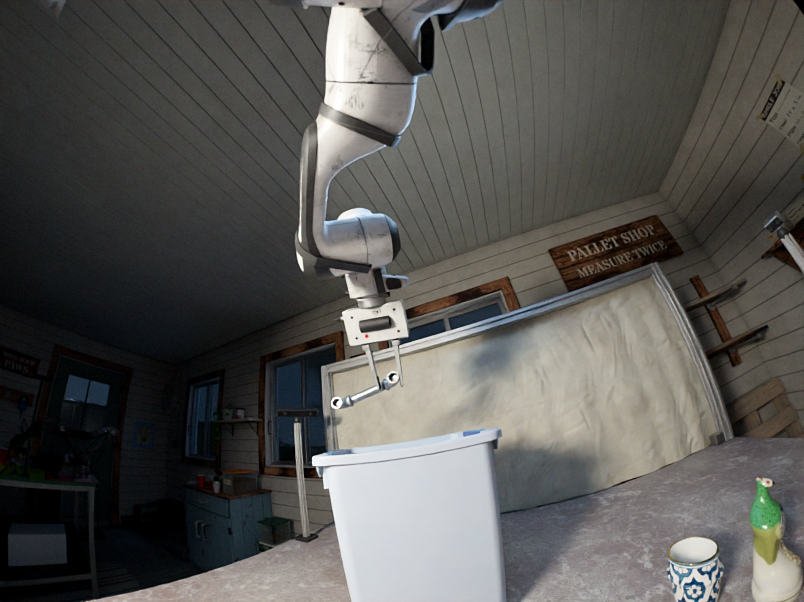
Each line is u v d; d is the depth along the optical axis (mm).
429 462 352
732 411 637
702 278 1000
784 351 498
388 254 421
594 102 828
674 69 554
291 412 865
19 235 730
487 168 1222
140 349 2600
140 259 1331
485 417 855
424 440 578
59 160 580
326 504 1546
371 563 282
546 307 855
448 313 1822
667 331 641
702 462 381
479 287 1695
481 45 667
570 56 656
